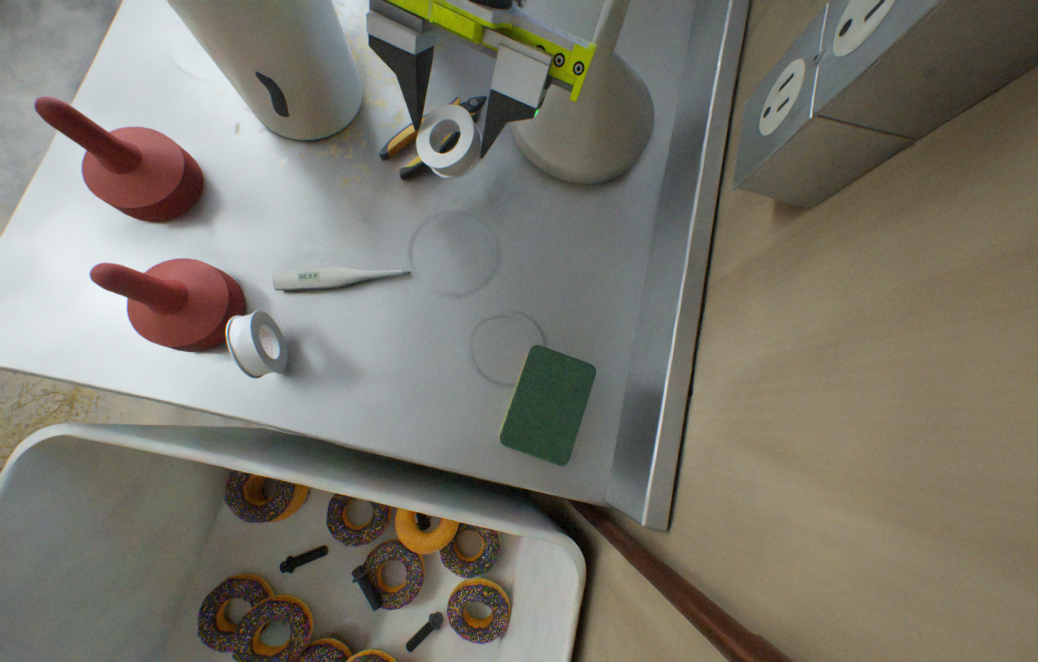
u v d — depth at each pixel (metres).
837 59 0.161
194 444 0.398
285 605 0.584
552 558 0.483
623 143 0.399
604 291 0.402
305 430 0.354
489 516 0.396
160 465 0.512
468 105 0.413
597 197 0.420
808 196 0.212
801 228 0.225
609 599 0.358
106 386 0.346
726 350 0.270
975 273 0.137
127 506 0.482
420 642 0.628
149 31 0.406
